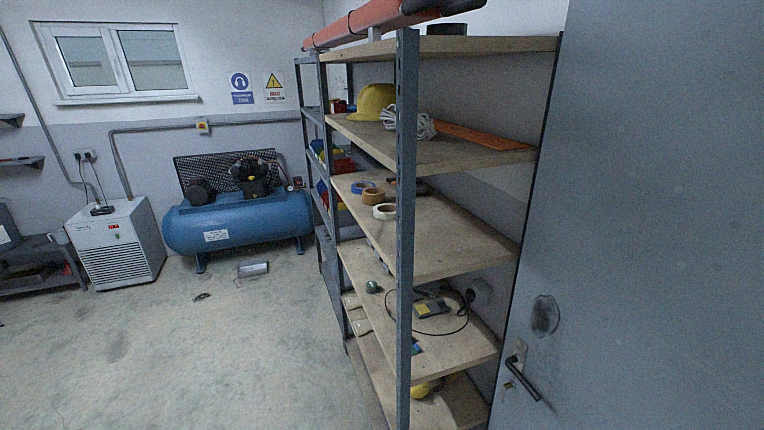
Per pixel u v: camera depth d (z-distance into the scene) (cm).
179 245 294.0
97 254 276.5
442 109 133.9
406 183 75.6
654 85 50.5
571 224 68.9
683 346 52.6
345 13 241.4
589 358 70.2
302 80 323.4
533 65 86.8
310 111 219.3
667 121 49.6
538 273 80.3
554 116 68.5
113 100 274.0
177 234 290.2
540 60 84.4
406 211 78.7
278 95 321.4
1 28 239.6
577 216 67.2
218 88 302.4
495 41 69.4
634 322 59.5
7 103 258.9
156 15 267.8
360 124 128.5
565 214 70.0
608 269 62.7
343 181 162.5
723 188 44.7
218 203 302.0
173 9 269.8
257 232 313.6
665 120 49.8
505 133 101.1
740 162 42.7
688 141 47.6
